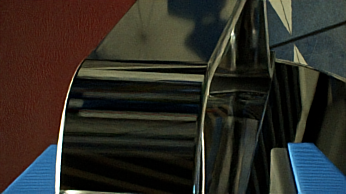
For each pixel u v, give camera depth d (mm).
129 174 82
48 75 1372
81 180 82
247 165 139
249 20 145
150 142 82
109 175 82
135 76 86
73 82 86
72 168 82
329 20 1169
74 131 83
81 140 83
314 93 160
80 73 87
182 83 85
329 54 1172
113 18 1313
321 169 106
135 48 93
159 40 95
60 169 83
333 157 145
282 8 1198
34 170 107
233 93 157
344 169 144
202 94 84
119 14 1308
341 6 1161
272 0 1204
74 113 84
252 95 157
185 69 87
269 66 154
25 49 1389
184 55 90
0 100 1418
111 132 83
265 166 139
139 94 84
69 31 1350
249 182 136
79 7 1339
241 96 156
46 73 1374
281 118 151
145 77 86
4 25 1405
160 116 83
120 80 86
